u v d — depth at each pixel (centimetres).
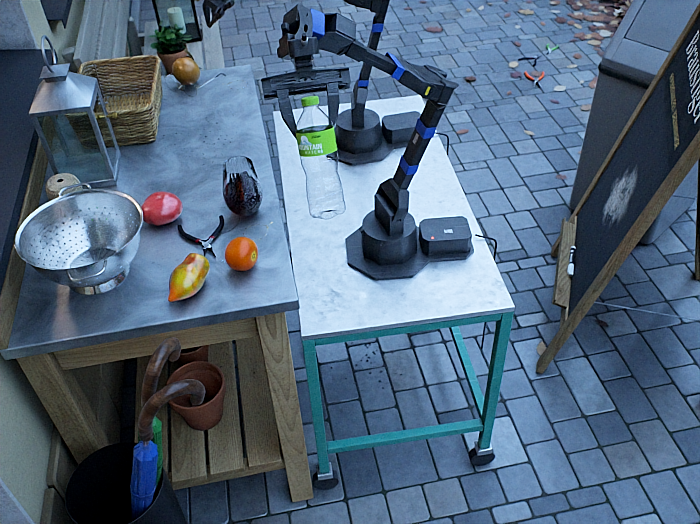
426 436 179.0
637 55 222.8
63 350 135.1
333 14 119.4
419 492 188.4
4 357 127.7
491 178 291.3
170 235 148.2
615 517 180.8
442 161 189.6
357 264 159.5
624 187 195.5
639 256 252.8
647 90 205.6
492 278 155.5
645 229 168.9
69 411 144.4
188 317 130.4
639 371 214.8
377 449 198.7
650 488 186.4
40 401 148.9
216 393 183.0
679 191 248.2
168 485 145.1
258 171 164.2
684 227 263.3
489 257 160.6
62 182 152.1
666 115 181.4
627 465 191.6
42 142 152.1
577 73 353.6
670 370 214.6
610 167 218.4
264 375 192.3
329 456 197.6
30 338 128.2
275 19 418.2
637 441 197.1
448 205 175.3
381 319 147.8
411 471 193.1
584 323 230.2
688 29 187.8
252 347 200.0
